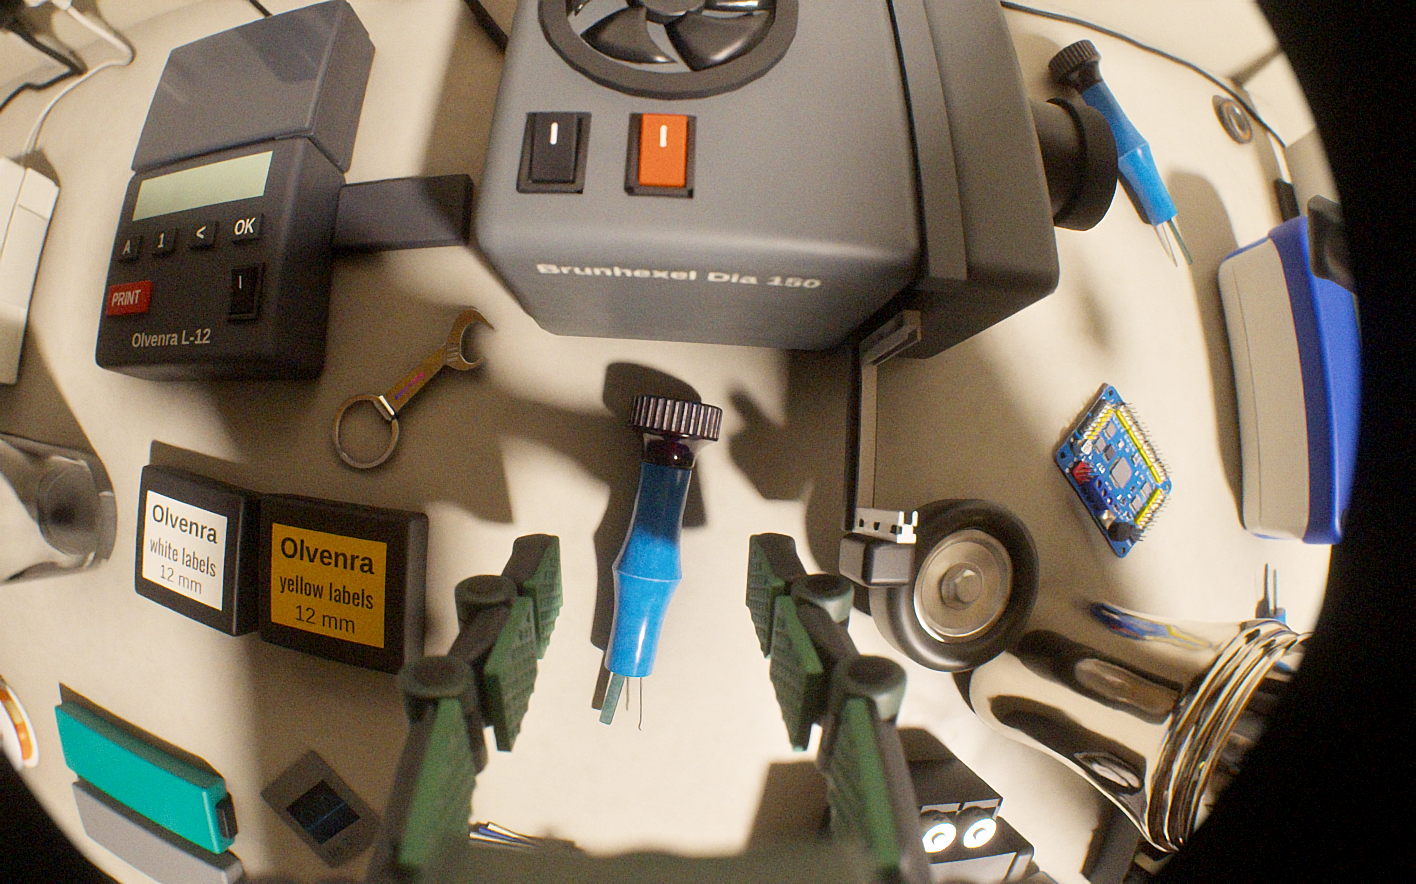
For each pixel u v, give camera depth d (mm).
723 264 150
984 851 157
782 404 242
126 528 248
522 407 247
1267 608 205
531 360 250
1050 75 261
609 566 235
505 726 122
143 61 298
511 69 156
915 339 166
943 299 159
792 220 144
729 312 189
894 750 97
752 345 230
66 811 218
